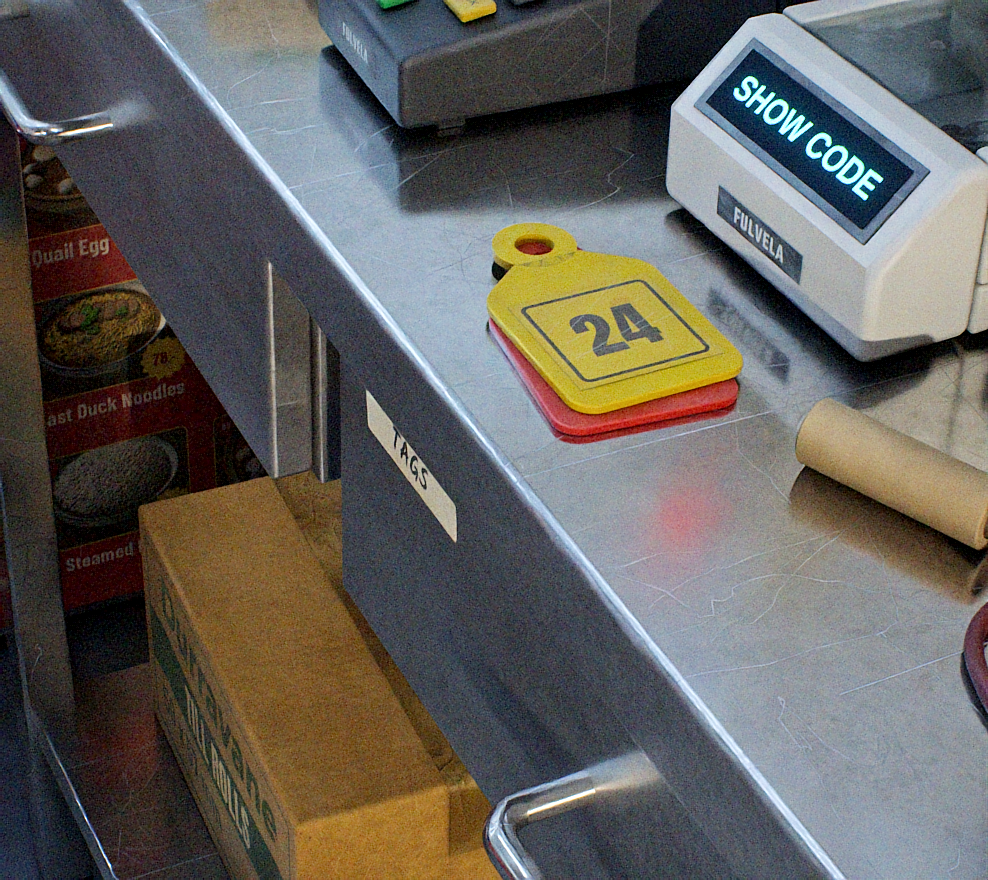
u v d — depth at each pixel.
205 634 1.338
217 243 0.862
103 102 0.964
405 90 0.762
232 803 1.356
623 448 0.639
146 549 1.438
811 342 0.683
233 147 0.778
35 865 1.668
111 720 1.524
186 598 1.364
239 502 1.437
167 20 0.841
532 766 0.697
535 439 0.641
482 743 0.731
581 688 0.648
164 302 0.950
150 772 1.487
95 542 1.804
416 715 1.289
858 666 0.570
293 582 1.378
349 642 1.336
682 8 0.786
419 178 0.753
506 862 0.632
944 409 0.658
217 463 1.816
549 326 0.675
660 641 0.575
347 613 1.357
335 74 0.810
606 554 0.602
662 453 0.638
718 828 0.560
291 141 0.771
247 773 1.304
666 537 0.608
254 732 1.275
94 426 1.744
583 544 0.605
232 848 1.390
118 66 0.930
